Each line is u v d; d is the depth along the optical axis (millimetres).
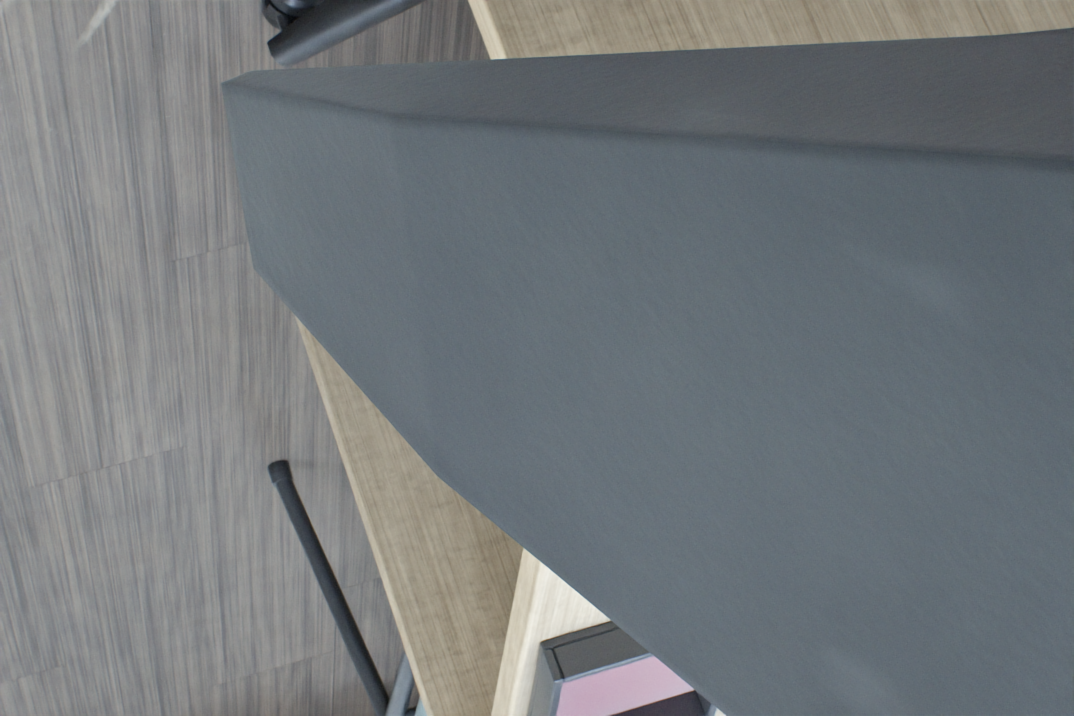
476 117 101
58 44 2249
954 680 95
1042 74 87
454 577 2417
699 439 100
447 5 2393
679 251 95
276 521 3288
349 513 3341
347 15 2186
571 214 99
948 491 90
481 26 1494
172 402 2908
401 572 2415
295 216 117
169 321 2743
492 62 108
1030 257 82
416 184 106
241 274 2706
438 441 114
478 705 2364
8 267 2543
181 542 3249
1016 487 87
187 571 3334
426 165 105
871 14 1491
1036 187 80
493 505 114
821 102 91
